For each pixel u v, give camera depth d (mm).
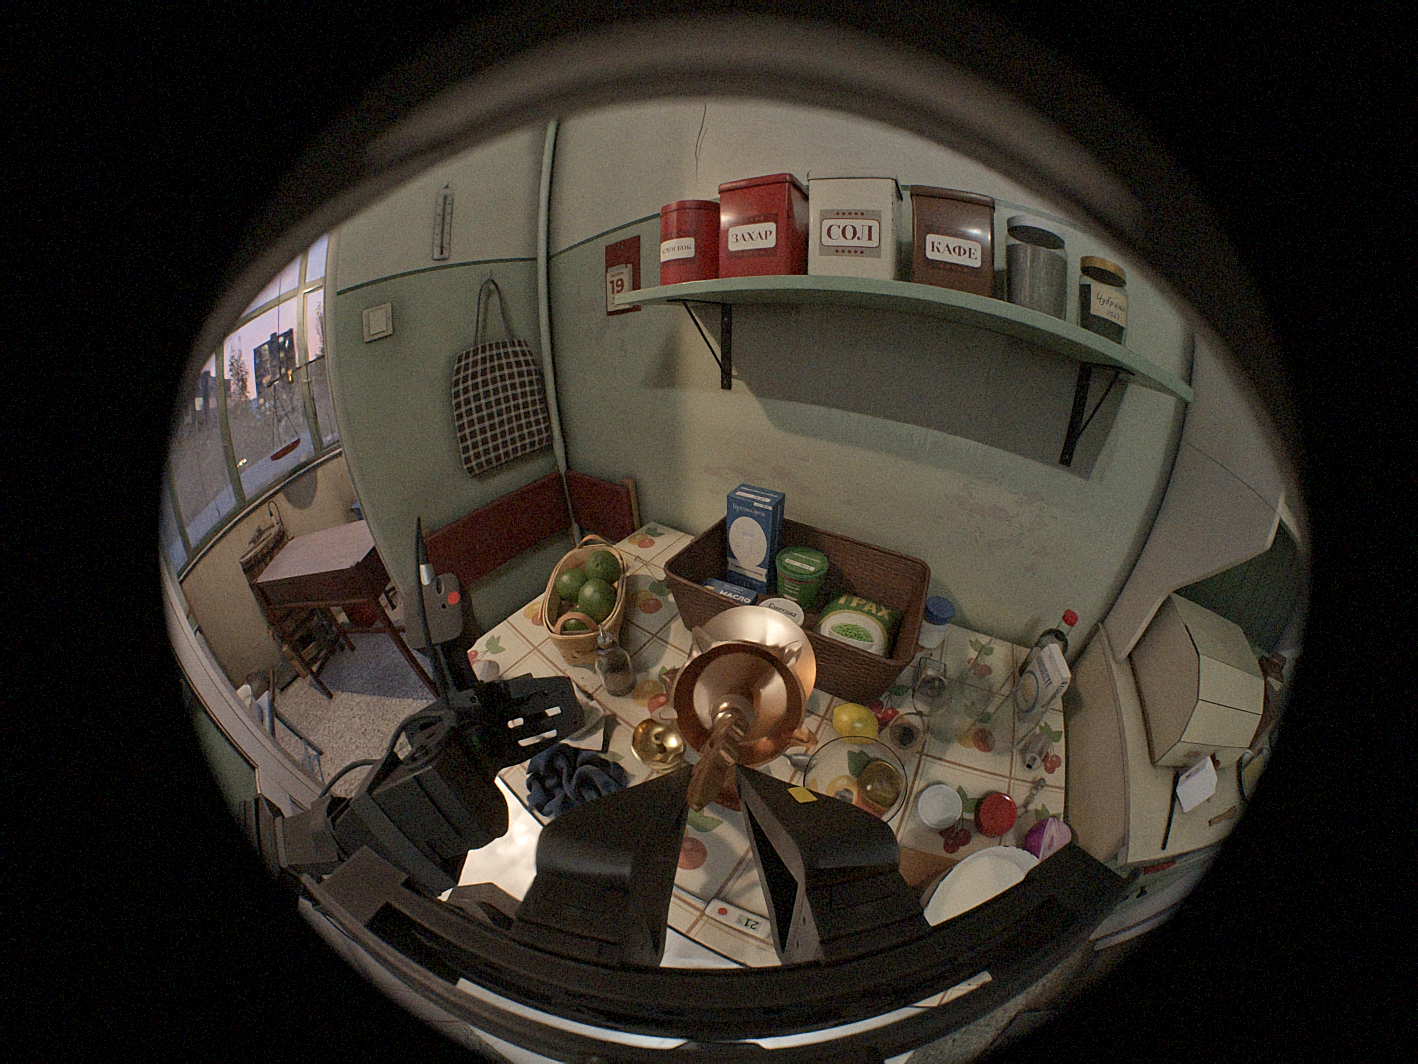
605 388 857
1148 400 266
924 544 610
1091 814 219
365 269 327
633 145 478
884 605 639
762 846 78
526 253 691
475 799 102
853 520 669
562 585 573
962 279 295
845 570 672
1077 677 459
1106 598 422
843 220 324
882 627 560
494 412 773
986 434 470
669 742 407
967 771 365
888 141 301
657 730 416
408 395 575
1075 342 218
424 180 313
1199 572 177
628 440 895
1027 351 374
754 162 421
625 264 636
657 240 591
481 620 927
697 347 673
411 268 437
